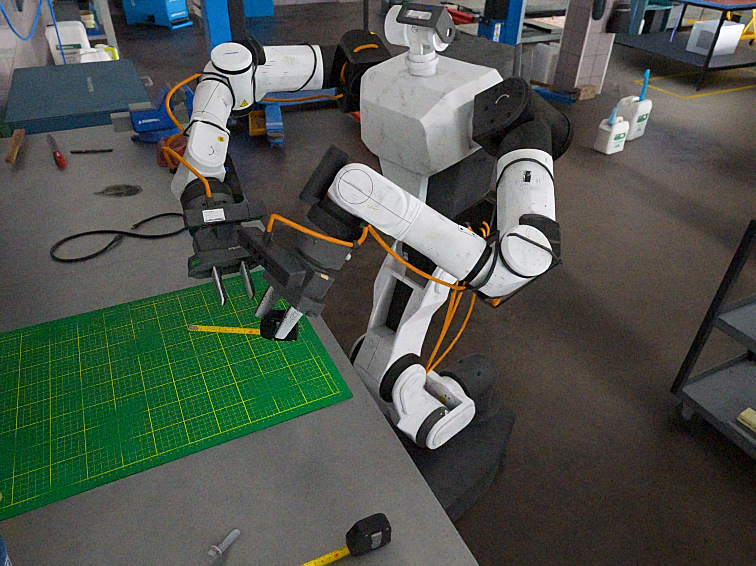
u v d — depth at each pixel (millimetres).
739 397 1985
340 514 783
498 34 5492
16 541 742
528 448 1945
